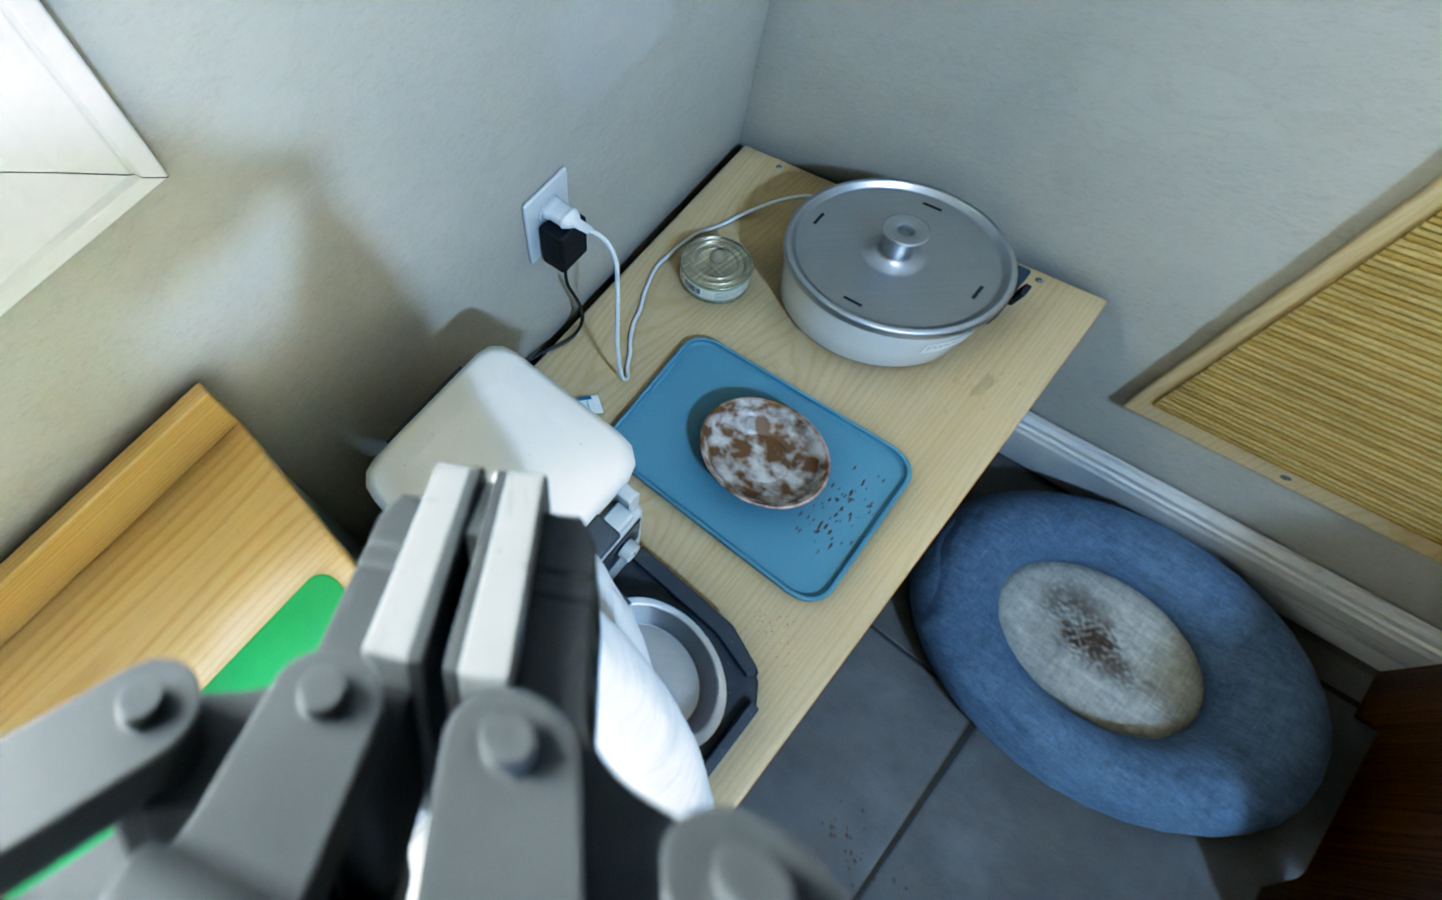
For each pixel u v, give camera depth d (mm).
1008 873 879
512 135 685
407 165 603
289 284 582
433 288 736
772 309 932
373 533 100
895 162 933
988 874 884
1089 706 903
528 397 622
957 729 964
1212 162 675
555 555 91
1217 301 752
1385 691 851
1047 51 717
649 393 913
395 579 86
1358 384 689
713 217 1033
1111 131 721
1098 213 784
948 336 764
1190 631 904
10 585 500
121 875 54
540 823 57
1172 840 856
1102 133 728
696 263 963
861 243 848
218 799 63
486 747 62
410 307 726
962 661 927
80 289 451
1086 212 793
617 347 849
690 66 863
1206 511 926
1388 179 591
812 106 973
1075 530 961
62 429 502
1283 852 827
